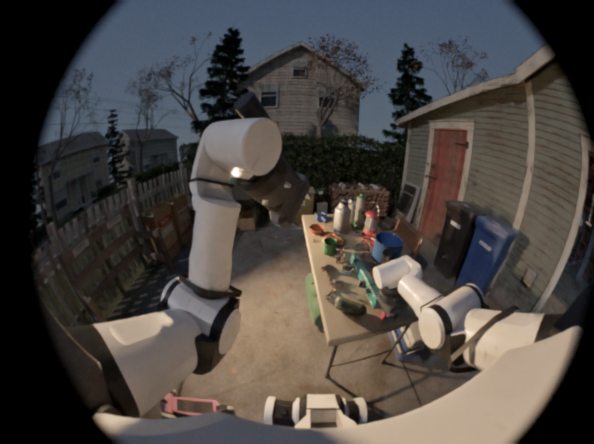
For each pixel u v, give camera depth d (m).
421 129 2.618
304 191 0.357
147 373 0.050
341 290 0.762
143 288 1.227
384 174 3.624
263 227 2.950
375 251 0.772
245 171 0.177
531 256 0.672
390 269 0.437
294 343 1.134
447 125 1.907
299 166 3.344
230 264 0.225
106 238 0.843
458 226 1.528
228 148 0.159
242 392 0.704
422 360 0.890
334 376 0.889
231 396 0.654
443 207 2.312
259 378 0.830
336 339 0.530
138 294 1.119
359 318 0.614
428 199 2.696
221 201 0.206
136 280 1.281
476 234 1.245
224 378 0.762
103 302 0.622
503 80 0.535
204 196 0.196
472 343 0.120
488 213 1.397
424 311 0.221
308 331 1.246
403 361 0.927
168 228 1.773
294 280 1.812
